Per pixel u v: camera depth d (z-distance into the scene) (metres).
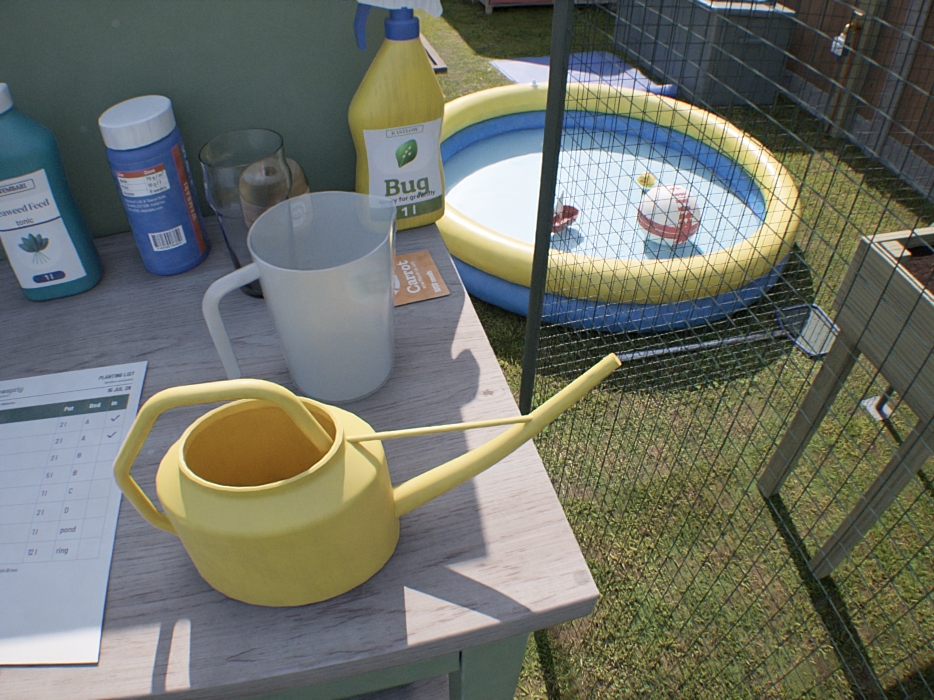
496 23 4.142
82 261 0.641
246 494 0.350
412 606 0.422
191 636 0.398
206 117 0.687
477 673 0.570
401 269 0.686
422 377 0.577
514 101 2.657
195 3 0.597
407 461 0.510
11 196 0.559
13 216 0.575
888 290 0.965
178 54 0.628
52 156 0.564
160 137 0.586
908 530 1.375
